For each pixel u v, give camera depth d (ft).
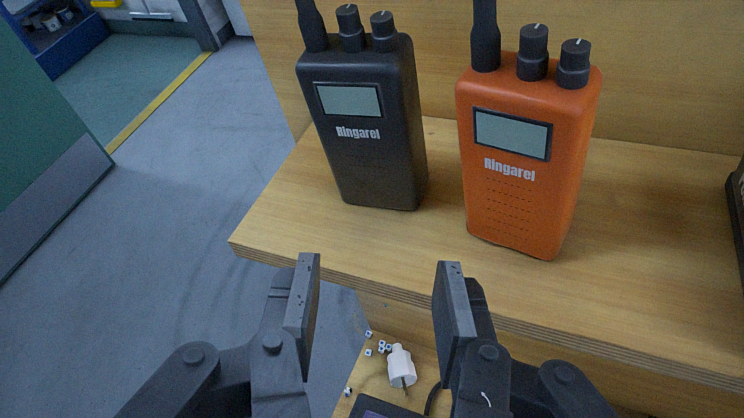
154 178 8.382
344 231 1.036
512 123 0.695
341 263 0.983
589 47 0.615
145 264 7.115
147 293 6.753
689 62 0.883
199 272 6.830
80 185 8.246
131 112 9.928
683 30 0.846
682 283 0.824
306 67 0.817
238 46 10.905
